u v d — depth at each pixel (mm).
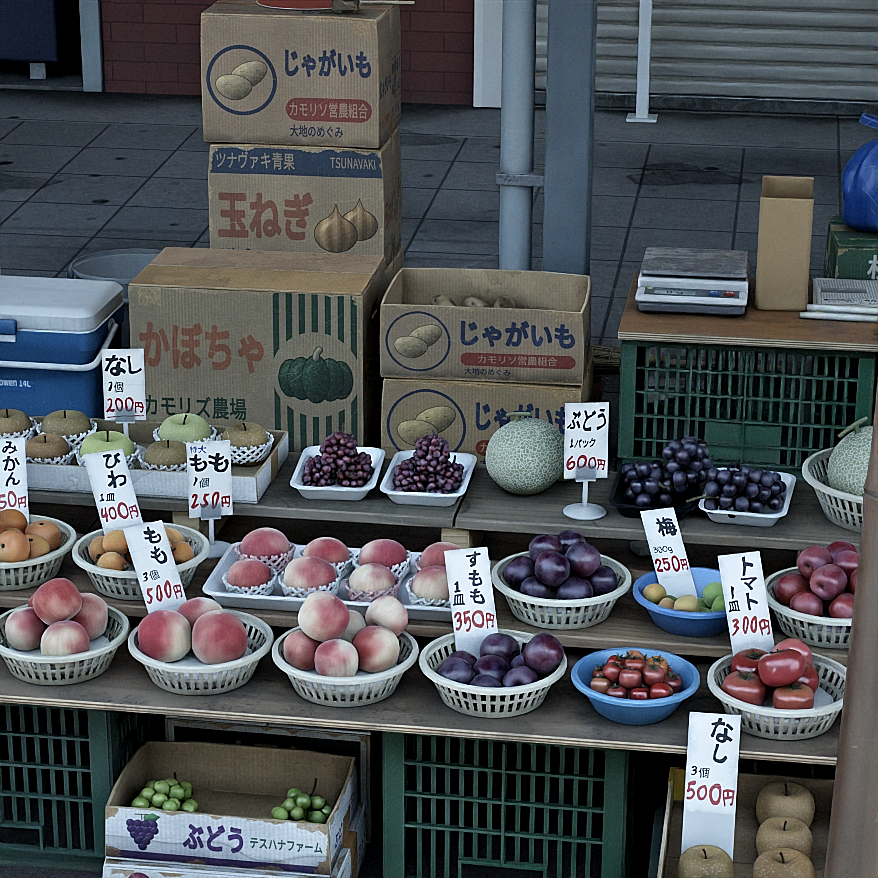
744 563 3242
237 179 5045
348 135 4975
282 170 5025
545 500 3653
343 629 3206
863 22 7436
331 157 5001
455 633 3275
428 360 4624
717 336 4522
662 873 2981
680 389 4998
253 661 3203
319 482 3684
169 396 4784
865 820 1304
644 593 3329
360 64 4917
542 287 4852
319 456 3707
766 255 4662
